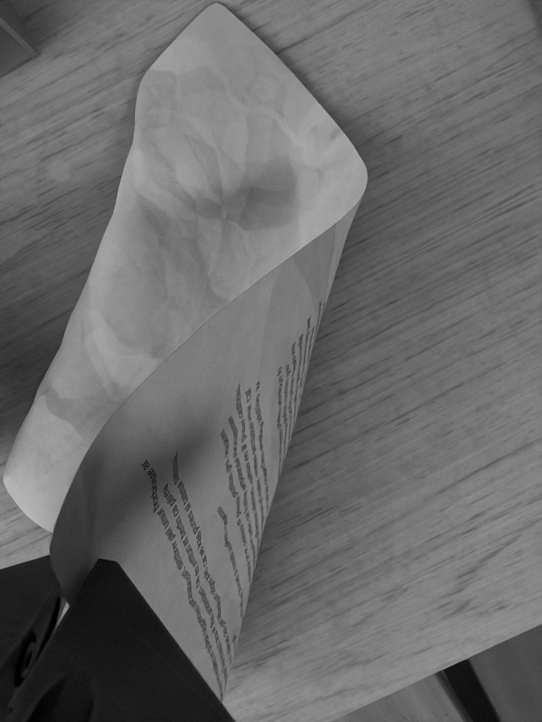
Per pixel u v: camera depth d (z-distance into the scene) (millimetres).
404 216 268
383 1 257
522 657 1146
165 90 250
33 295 274
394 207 268
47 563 121
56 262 272
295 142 260
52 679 86
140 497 151
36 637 104
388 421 280
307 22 259
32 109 264
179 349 152
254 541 231
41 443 247
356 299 273
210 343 164
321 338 275
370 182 267
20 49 259
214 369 171
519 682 1152
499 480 282
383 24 258
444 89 261
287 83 257
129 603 112
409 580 289
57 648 93
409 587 289
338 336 275
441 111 263
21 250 272
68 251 272
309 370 277
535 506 284
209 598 203
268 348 195
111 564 127
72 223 270
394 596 290
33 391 280
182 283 250
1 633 94
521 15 257
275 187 262
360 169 243
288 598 291
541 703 1157
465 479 282
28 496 248
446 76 261
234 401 187
